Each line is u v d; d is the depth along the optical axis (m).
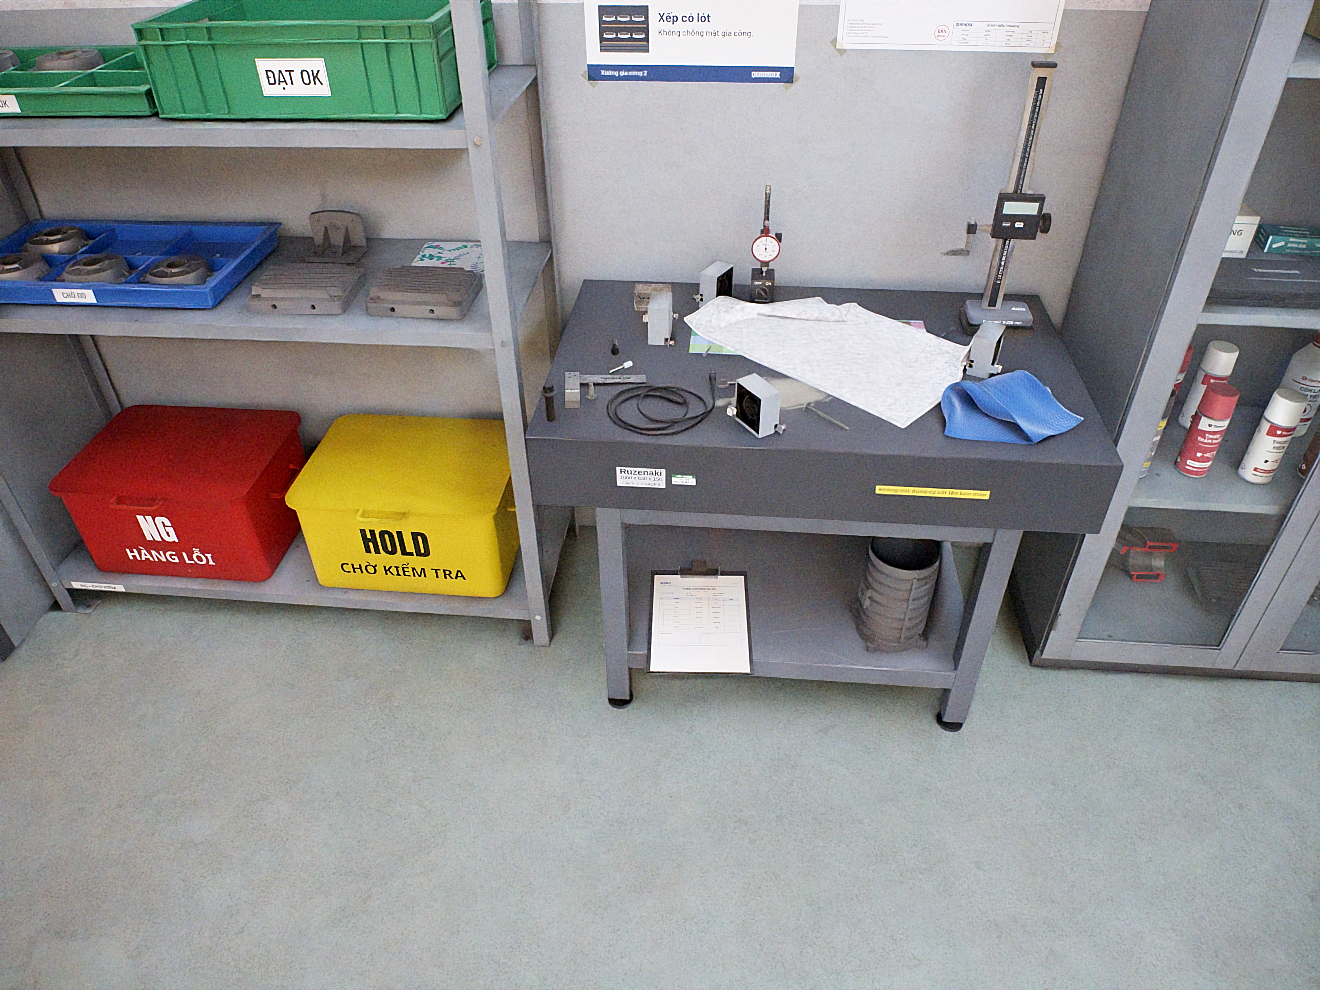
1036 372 1.743
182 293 1.844
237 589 2.291
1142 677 2.180
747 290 2.031
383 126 1.554
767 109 1.904
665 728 2.088
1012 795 1.935
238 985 1.646
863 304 1.971
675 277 2.156
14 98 1.628
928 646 2.014
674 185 2.023
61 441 2.431
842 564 2.226
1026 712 2.106
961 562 2.507
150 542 2.259
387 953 1.691
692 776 1.987
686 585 2.171
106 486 2.178
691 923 1.730
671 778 1.983
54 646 2.306
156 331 1.837
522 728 2.093
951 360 1.773
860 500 1.607
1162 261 1.603
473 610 2.240
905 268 2.085
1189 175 1.514
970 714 2.104
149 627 2.355
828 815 1.907
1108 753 2.013
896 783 1.964
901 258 2.071
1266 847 1.826
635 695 2.164
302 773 2.003
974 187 1.958
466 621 2.360
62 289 1.865
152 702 2.162
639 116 1.939
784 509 1.636
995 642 2.276
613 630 1.980
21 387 2.280
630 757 2.027
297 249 2.099
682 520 1.774
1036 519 1.593
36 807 1.938
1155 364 1.656
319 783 1.983
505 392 1.838
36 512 2.354
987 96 1.844
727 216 2.053
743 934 1.712
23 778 1.996
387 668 2.238
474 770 2.006
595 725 2.097
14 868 1.827
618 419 1.634
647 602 2.134
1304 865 1.793
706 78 1.878
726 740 2.059
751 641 2.030
